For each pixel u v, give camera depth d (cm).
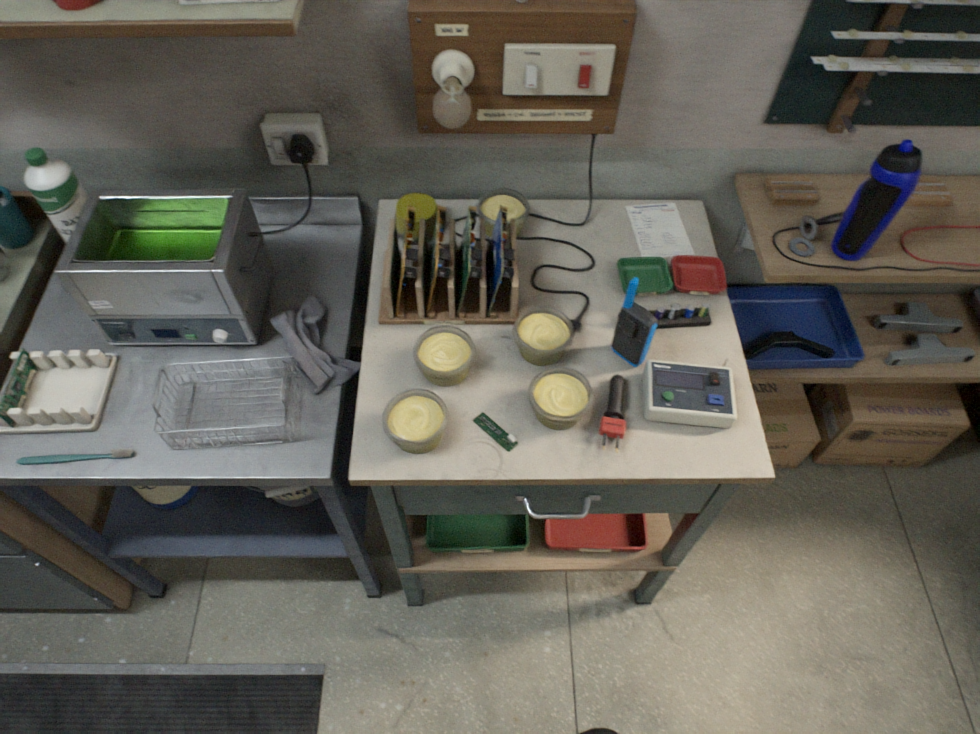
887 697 159.2
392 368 113.5
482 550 145.8
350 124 122.6
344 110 120.2
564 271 125.6
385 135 124.6
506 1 102.4
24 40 108.3
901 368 150.7
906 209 127.2
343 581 173.4
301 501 148.1
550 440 106.4
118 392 117.4
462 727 155.2
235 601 170.3
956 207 127.7
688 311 116.9
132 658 162.5
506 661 163.2
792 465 190.5
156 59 111.6
